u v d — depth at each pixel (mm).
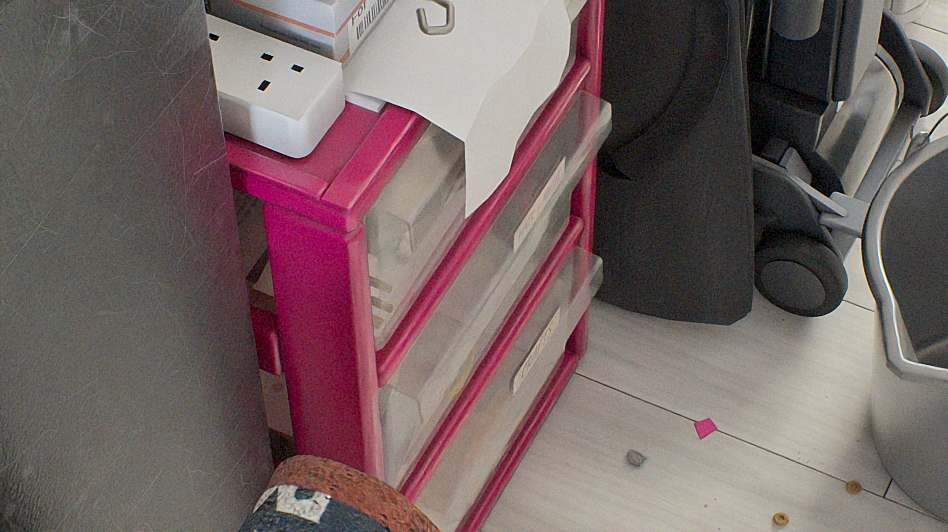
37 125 1081
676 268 1958
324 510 1120
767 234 2002
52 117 1092
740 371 1993
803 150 1976
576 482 1917
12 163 1072
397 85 1381
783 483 1914
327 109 1352
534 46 1426
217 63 1355
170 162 1232
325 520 1117
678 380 1987
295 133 1332
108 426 1283
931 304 1968
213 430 1433
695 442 1943
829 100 1942
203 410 1405
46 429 1210
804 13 1819
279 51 1361
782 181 1944
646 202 1936
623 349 2010
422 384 1675
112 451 1300
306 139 1340
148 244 1244
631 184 1935
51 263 1146
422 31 1302
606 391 1980
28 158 1085
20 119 1064
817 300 1995
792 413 1962
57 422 1219
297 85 1342
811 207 1956
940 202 1871
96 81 1120
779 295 2016
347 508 1122
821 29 1881
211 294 1351
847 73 1907
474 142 1391
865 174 2047
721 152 1870
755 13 1864
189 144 1246
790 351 2007
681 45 1830
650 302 1997
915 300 1948
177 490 1414
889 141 2114
